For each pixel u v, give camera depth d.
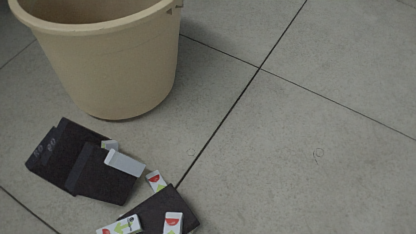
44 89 0.703
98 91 0.563
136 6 0.705
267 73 0.754
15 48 0.775
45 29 0.432
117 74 0.533
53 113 0.668
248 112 0.689
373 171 0.619
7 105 0.675
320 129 0.671
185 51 0.784
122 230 0.485
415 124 0.689
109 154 0.503
